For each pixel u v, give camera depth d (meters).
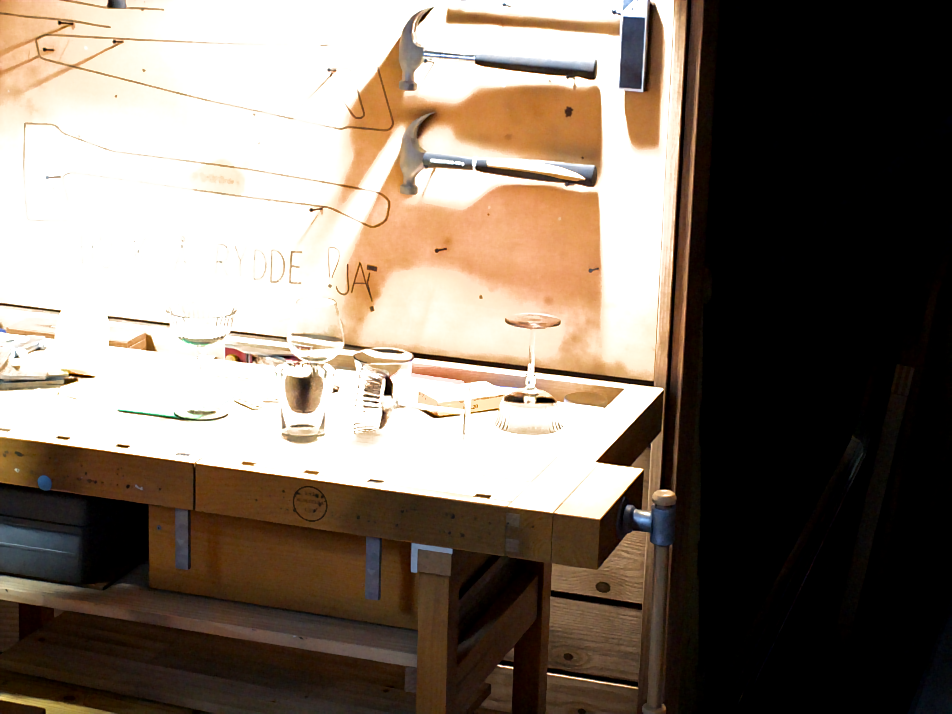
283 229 3.799
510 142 3.634
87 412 3.401
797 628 4.819
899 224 6.450
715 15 3.570
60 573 3.384
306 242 3.791
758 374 5.969
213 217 3.834
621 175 3.589
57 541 3.367
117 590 3.384
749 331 5.929
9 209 3.956
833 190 6.487
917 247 5.824
